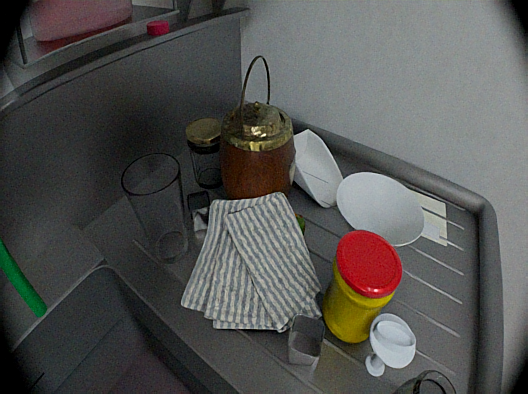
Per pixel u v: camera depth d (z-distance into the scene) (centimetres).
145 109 54.8
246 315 37.6
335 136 69.6
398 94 61.3
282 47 72.7
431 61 53.8
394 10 53.3
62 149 41.9
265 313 38.0
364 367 35.1
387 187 45.9
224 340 37.4
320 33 65.0
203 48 63.4
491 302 38.1
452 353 36.2
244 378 34.1
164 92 57.7
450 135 58.5
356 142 68.0
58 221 44.8
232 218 45.0
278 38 72.0
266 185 46.8
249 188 46.9
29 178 38.1
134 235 49.6
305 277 41.7
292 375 34.6
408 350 29.2
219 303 38.3
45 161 39.8
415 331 38.7
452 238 51.6
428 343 37.4
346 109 70.7
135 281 43.0
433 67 54.1
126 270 44.3
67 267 41.5
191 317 39.5
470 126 54.9
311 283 41.1
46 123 38.2
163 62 54.8
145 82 52.6
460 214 56.4
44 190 41.0
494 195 58.0
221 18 60.5
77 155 44.7
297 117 80.8
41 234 42.4
